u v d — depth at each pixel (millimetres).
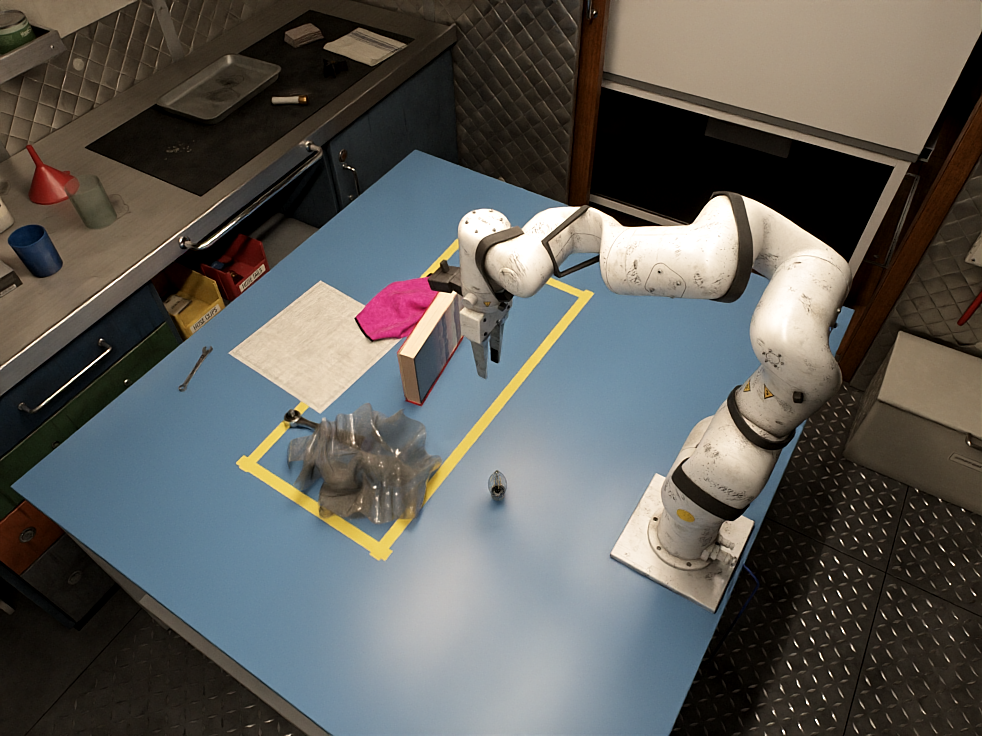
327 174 2057
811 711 1773
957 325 2061
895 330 2178
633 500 1326
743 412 919
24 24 1655
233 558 1269
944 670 1828
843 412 2349
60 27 1823
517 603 1206
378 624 1188
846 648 1868
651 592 1213
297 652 1162
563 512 1313
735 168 2839
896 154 2074
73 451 1423
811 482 2185
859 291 2707
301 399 1492
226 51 2193
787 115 2156
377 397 1493
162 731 1776
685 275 812
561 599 1209
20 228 1521
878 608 1933
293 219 2300
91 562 1809
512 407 1469
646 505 1303
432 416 1458
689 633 1168
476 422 1447
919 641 1875
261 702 1814
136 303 1619
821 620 1916
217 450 1417
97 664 1883
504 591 1220
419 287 1674
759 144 2892
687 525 1012
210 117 1892
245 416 1469
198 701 1819
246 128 1909
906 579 1983
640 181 2798
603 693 1112
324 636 1178
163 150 1851
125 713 1804
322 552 1273
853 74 1985
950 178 1818
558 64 2169
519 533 1288
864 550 2040
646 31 2209
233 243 2119
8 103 1801
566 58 2141
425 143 2401
